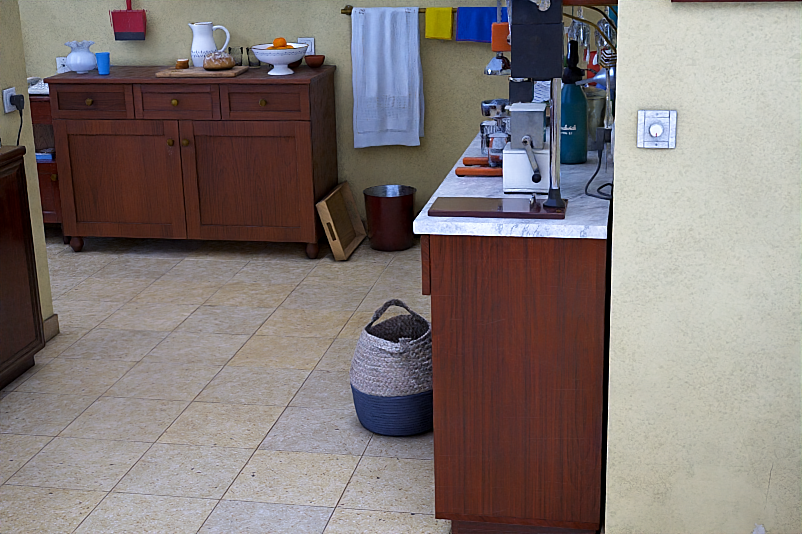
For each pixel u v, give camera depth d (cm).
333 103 586.5
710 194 263.0
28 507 335.5
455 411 299.1
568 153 343.2
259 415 392.9
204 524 323.5
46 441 377.7
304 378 423.2
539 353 290.5
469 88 575.8
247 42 590.5
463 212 288.3
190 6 590.9
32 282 429.8
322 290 521.3
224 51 594.0
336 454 363.2
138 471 355.5
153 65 603.2
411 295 511.3
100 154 571.3
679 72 257.4
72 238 589.6
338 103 590.4
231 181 562.4
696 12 253.1
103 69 569.2
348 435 376.1
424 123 584.9
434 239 287.4
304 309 496.9
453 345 294.2
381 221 573.0
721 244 265.5
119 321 488.3
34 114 584.7
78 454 367.9
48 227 639.0
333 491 340.0
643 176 265.5
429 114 583.2
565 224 280.0
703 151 260.8
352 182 600.5
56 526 324.6
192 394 411.7
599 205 296.9
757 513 281.1
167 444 373.2
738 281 266.9
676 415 279.2
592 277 282.6
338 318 484.8
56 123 570.3
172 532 319.8
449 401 298.6
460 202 296.9
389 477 347.5
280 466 356.3
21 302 423.6
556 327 287.8
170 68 571.2
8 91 433.0
